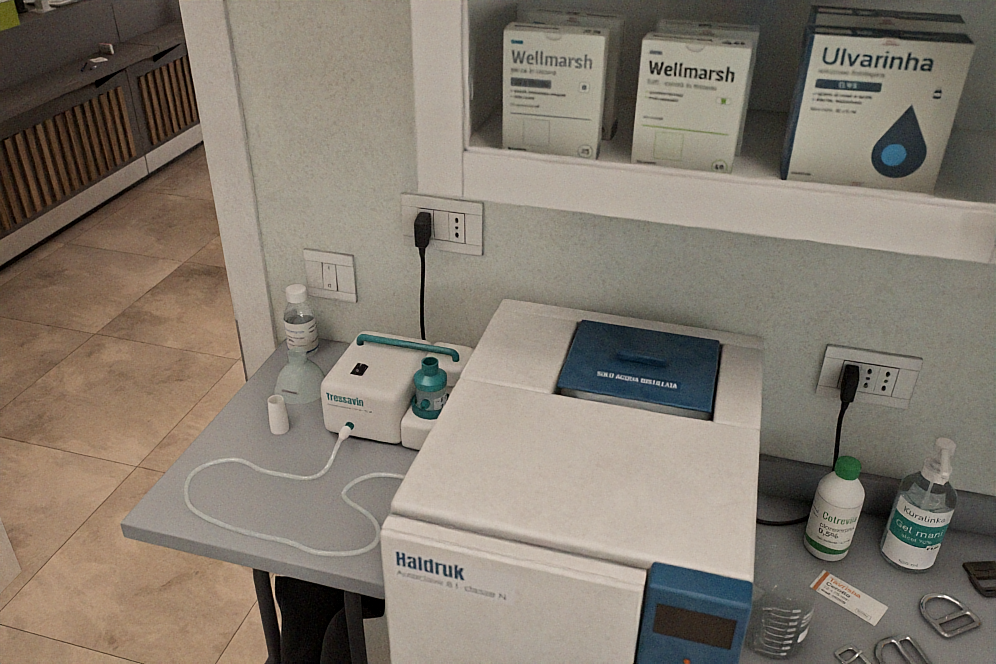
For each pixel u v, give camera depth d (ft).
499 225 3.948
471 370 3.373
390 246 4.168
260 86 3.920
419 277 4.214
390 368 3.848
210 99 3.987
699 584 2.491
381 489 3.616
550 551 2.630
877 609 3.644
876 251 3.535
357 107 3.841
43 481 8.560
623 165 2.538
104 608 7.271
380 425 3.775
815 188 2.420
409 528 2.702
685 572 2.528
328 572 3.244
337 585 3.266
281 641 4.151
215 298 11.555
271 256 4.395
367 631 5.776
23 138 11.825
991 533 3.994
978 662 3.433
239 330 4.670
